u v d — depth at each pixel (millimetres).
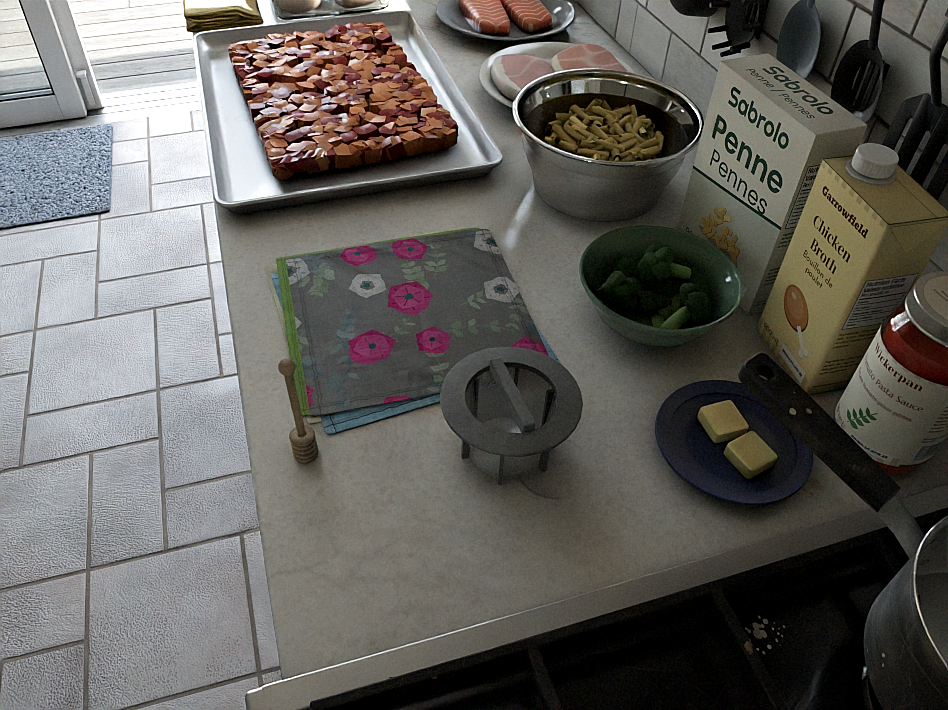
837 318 623
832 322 630
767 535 587
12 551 1561
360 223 848
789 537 579
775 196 679
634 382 694
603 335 735
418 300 756
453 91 1030
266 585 1527
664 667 534
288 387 566
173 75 3008
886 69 699
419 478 616
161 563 1553
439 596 546
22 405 1830
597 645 544
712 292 733
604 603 539
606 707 515
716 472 618
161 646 1434
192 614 1480
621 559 570
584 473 623
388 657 509
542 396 627
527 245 829
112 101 2849
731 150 721
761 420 656
